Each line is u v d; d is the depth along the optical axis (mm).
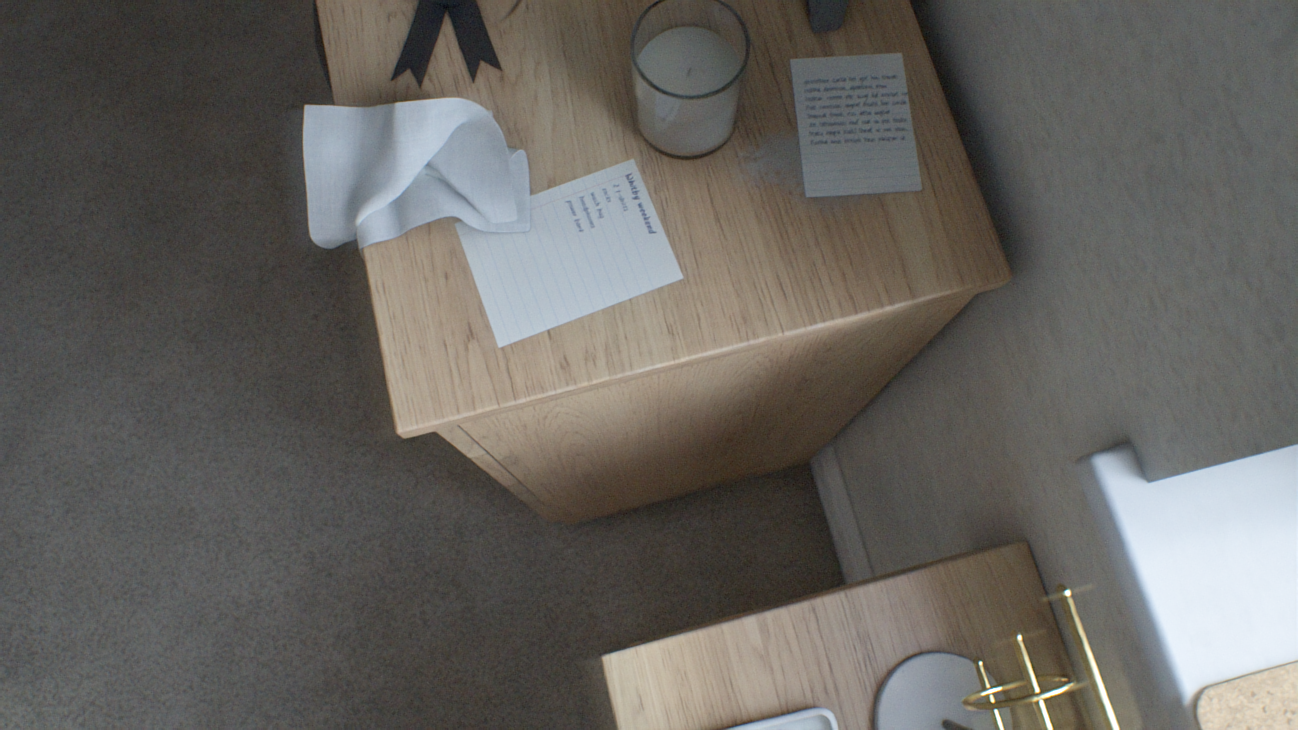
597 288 673
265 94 1779
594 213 688
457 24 728
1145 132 521
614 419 848
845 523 1452
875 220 686
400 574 1548
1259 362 476
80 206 1721
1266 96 429
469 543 1560
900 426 1099
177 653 1516
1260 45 425
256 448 1603
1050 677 596
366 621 1529
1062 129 603
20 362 1644
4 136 1758
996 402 810
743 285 674
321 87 1783
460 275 676
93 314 1666
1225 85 452
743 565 1550
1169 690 583
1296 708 566
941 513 1029
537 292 672
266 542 1562
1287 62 412
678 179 695
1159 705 661
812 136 703
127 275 1685
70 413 1620
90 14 1826
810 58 721
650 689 782
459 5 730
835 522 1505
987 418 838
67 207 1720
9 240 1704
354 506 1577
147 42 1809
